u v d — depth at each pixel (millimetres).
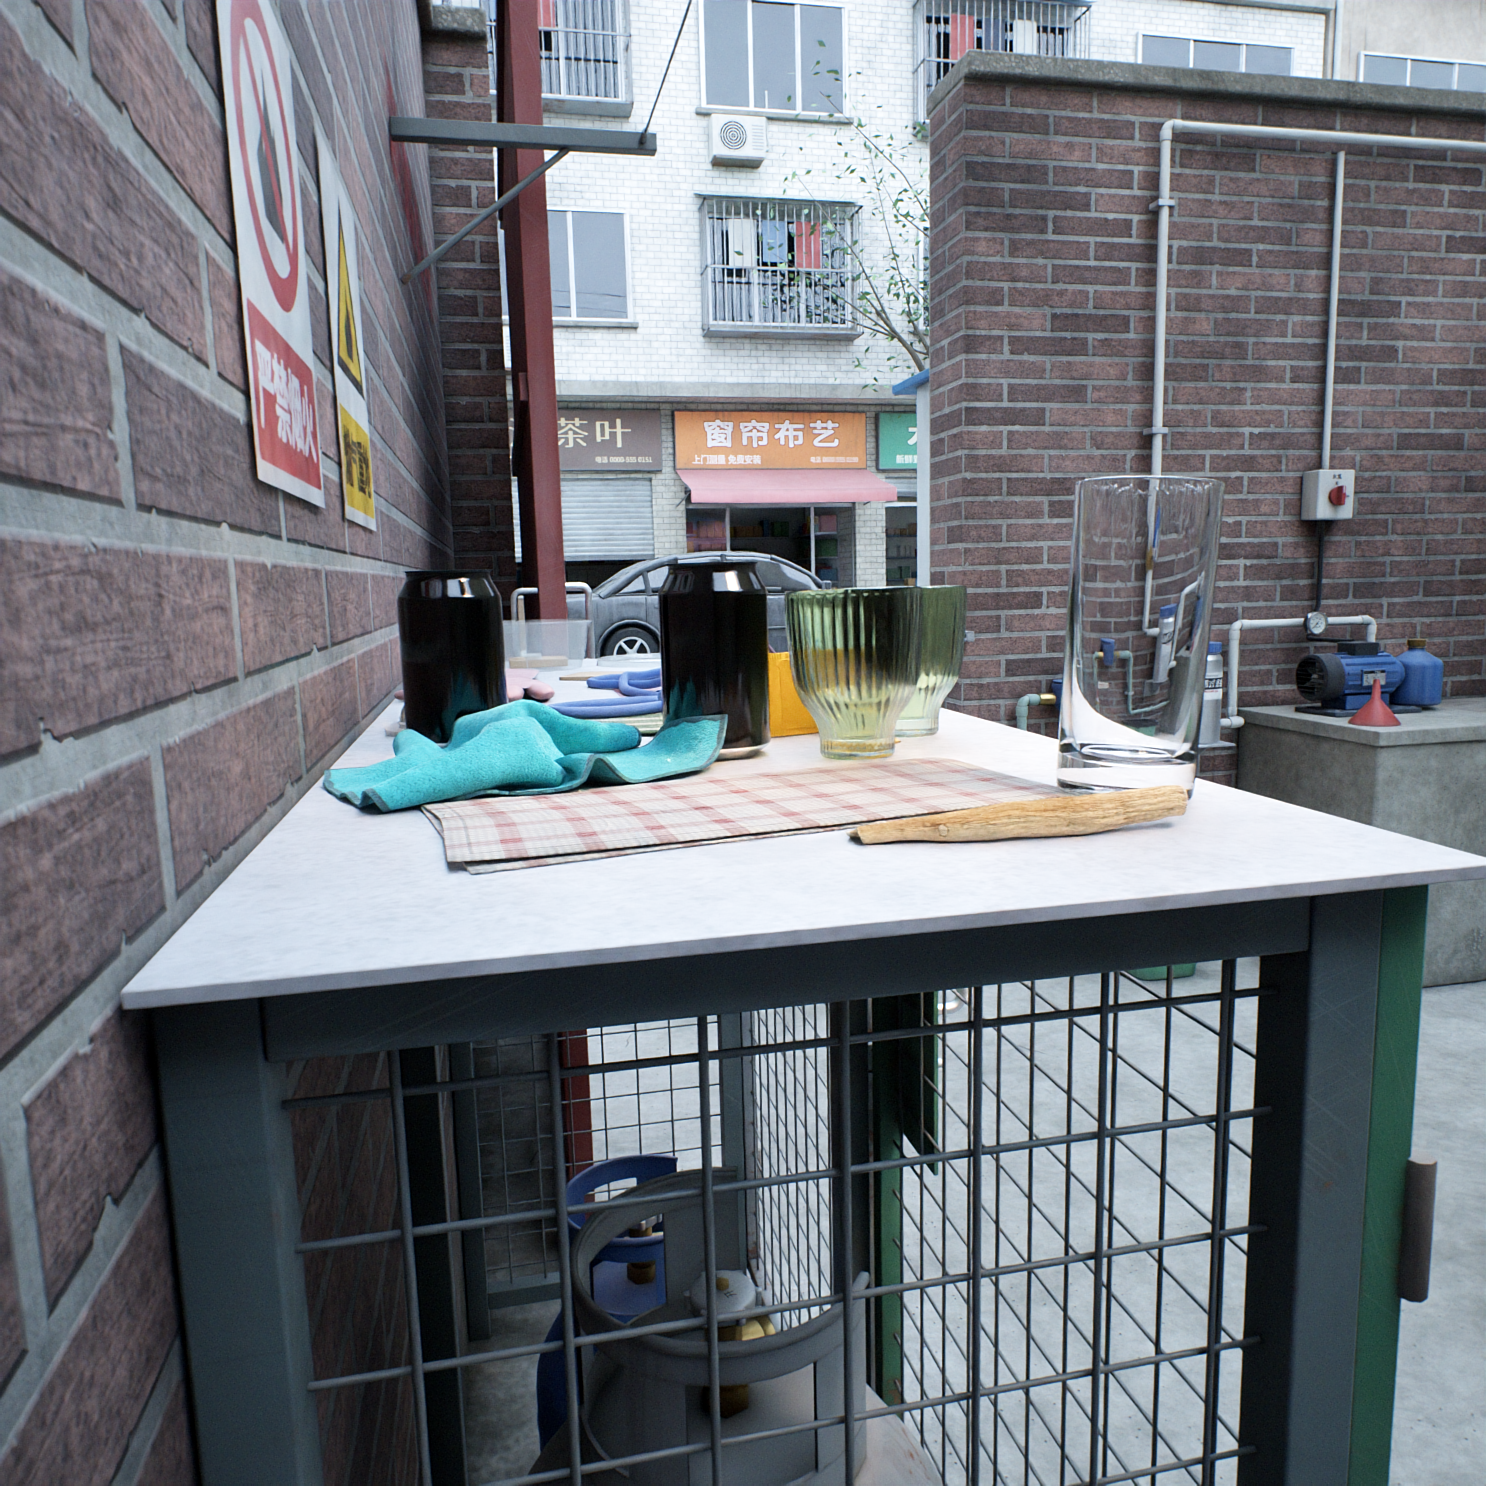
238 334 499
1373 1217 435
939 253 3081
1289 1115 425
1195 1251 1811
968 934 377
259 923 358
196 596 406
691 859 427
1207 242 3076
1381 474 3298
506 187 2147
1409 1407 1465
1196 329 3105
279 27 653
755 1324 744
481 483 2747
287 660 569
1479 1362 1544
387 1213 830
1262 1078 439
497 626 717
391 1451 780
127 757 323
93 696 299
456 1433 1005
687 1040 2693
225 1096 329
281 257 600
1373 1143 430
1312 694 3126
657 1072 2521
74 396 298
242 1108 331
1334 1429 441
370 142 1180
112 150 340
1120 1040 2633
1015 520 3066
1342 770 2900
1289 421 3207
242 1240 336
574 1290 682
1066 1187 693
